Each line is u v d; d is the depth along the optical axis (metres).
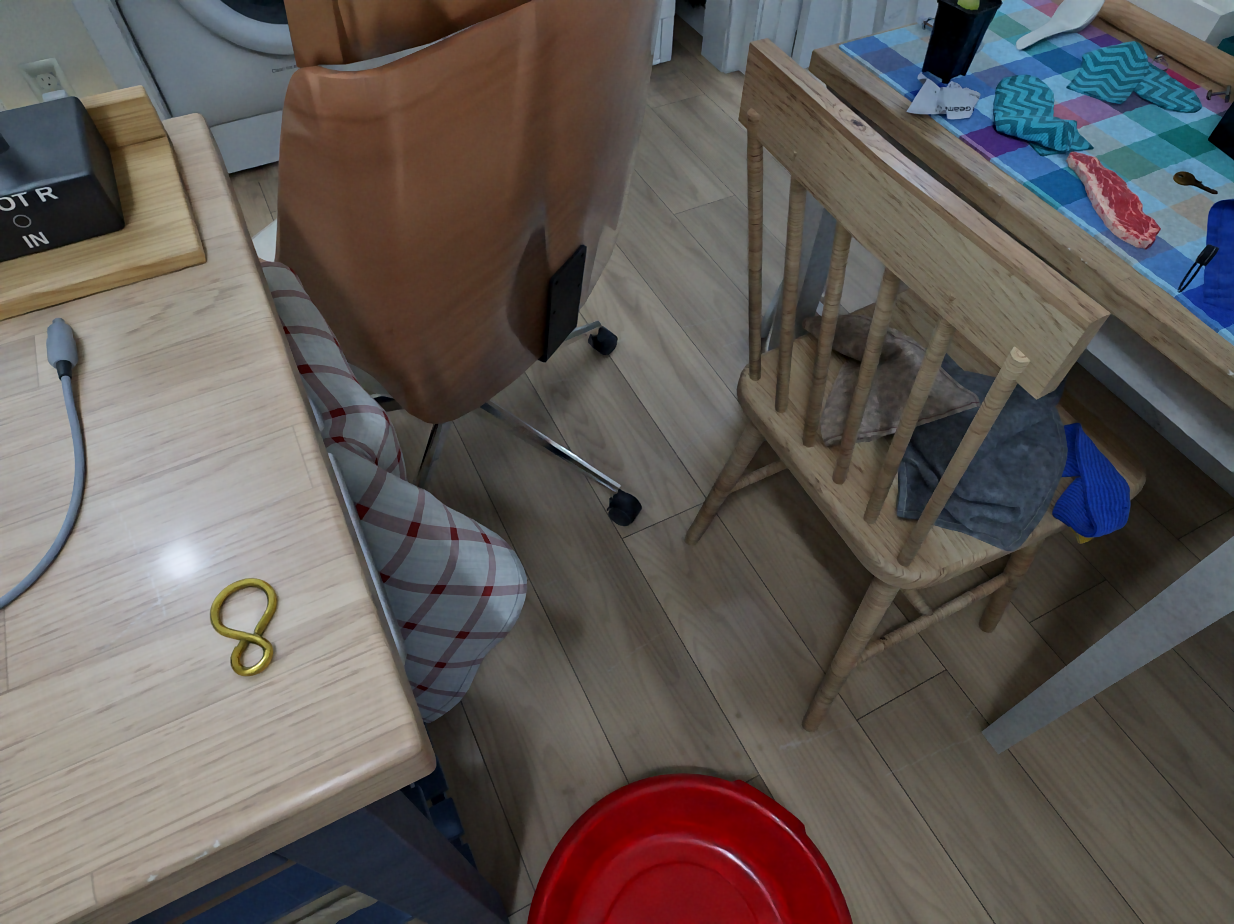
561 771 1.146
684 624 1.284
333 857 0.444
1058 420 0.951
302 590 0.333
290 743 0.296
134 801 0.283
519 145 0.741
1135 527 1.401
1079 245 0.720
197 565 0.340
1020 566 1.111
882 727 1.188
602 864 1.066
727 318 1.708
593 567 1.345
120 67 1.602
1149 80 0.880
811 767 1.152
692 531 1.335
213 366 0.409
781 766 1.153
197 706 0.304
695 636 1.272
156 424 0.385
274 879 0.673
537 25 0.659
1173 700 1.216
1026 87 0.871
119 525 0.351
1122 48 0.902
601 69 0.801
